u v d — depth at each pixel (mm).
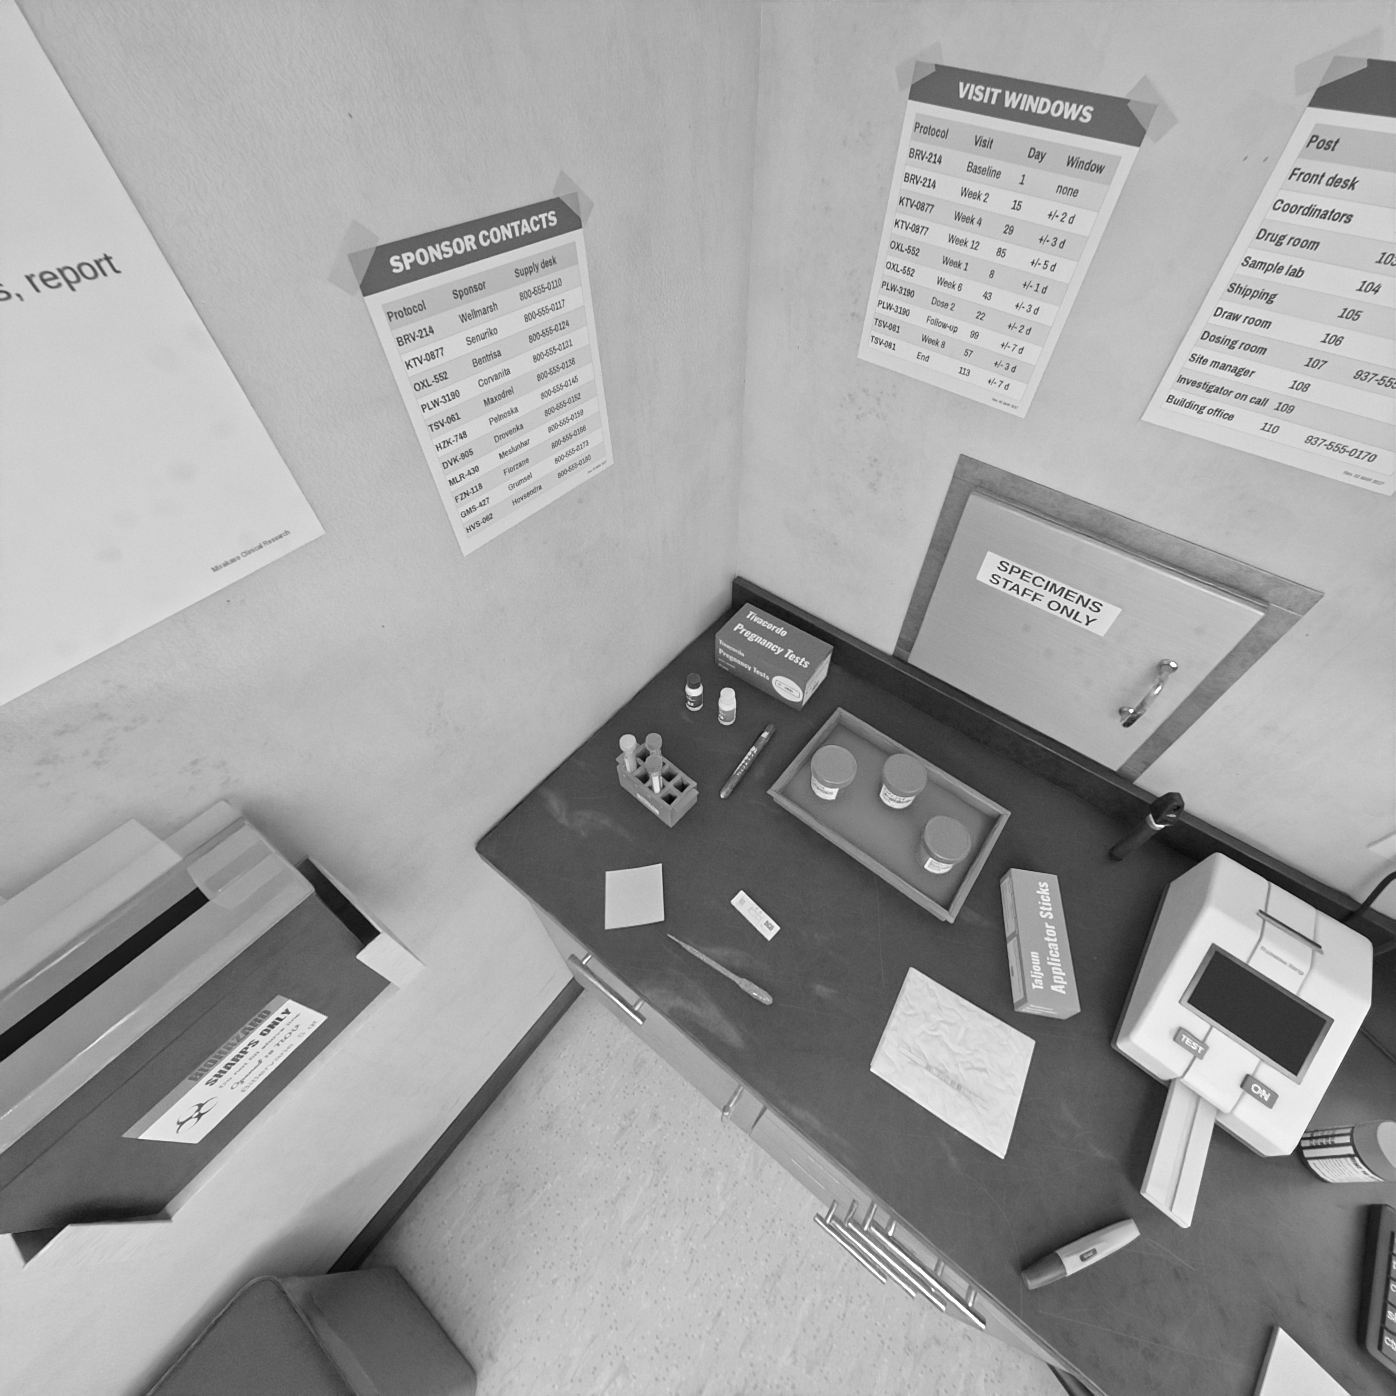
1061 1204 673
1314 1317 627
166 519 426
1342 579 638
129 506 407
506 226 523
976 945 842
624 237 628
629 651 1015
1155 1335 613
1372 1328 614
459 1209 1308
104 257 347
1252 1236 664
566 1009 1551
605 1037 1521
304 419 468
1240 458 627
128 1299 760
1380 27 432
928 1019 778
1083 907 883
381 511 552
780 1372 1184
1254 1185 692
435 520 601
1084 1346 606
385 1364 953
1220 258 548
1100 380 657
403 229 463
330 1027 643
